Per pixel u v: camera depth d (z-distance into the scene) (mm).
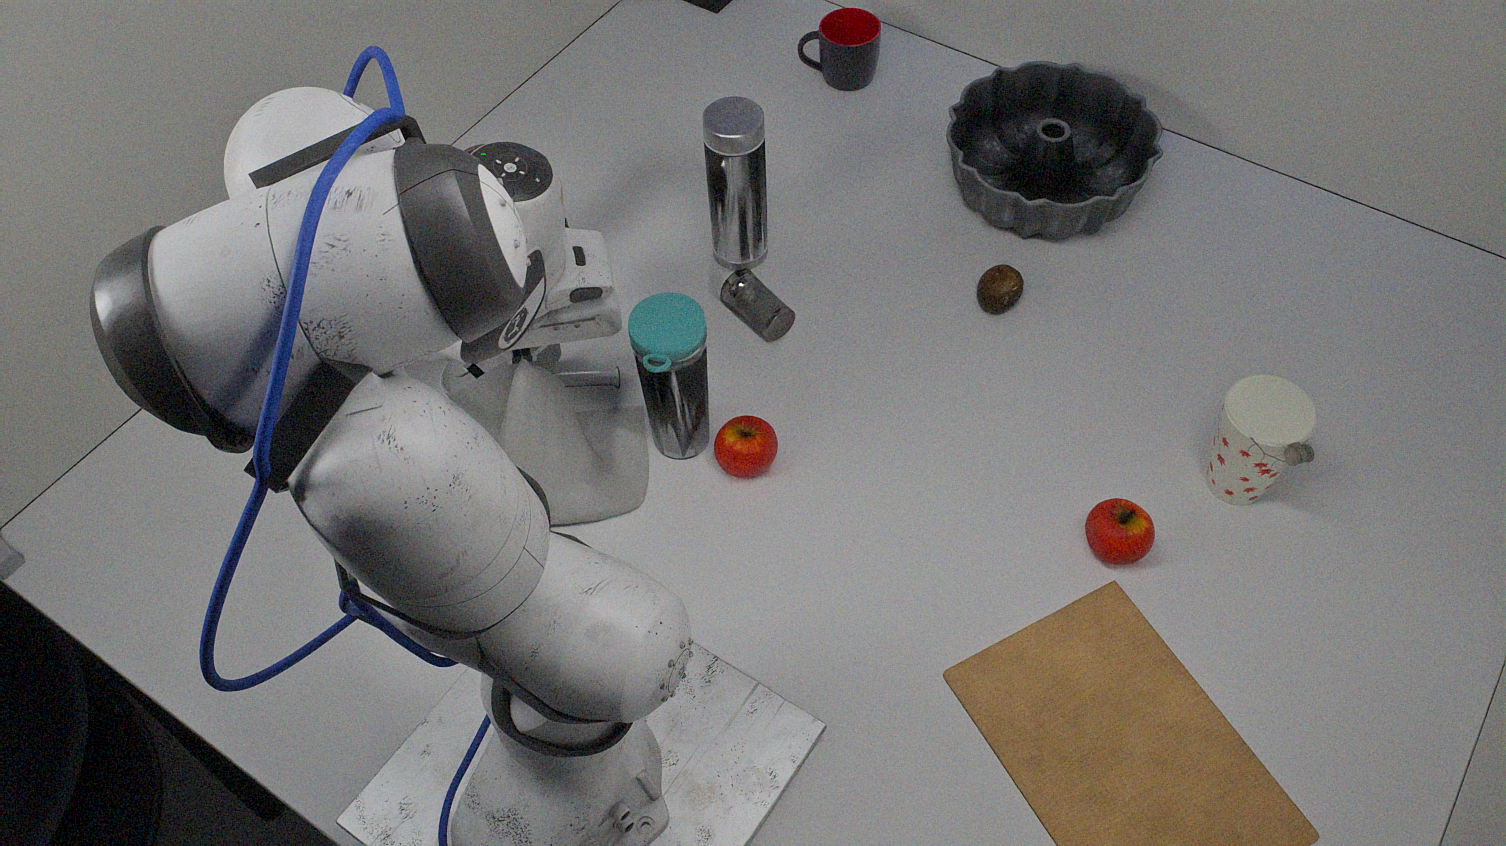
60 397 1355
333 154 658
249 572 1324
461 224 613
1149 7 1577
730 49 1817
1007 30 1727
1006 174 1624
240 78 1369
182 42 1288
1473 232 1536
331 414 627
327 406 626
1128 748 1179
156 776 2025
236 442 660
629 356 1483
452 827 1087
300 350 617
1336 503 1336
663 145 1699
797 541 1327
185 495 1384
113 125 1264
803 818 1153
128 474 1403
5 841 1637
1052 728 1192
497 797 1062
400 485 631
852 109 1732
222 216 620
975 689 1218
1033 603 1276
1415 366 1441
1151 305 1507
